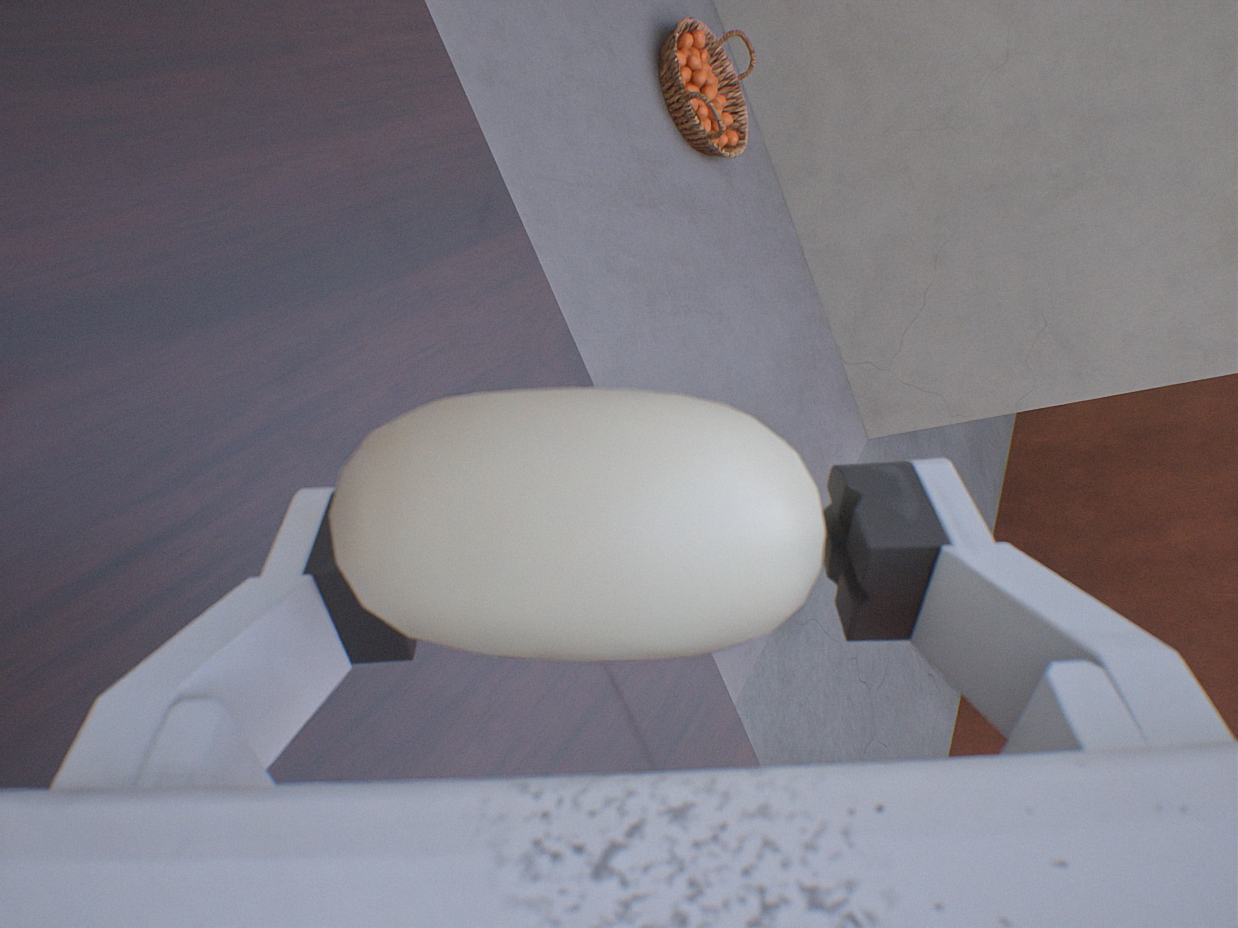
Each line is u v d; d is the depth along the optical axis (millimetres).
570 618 62
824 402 2766
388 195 220
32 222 148
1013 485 4955
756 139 2681
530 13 1765
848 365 2961
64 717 139
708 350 2159
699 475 62
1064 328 2537
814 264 2844
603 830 57
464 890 54
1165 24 2059
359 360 203
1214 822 55
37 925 54
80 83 159
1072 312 2503
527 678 231
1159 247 2304
